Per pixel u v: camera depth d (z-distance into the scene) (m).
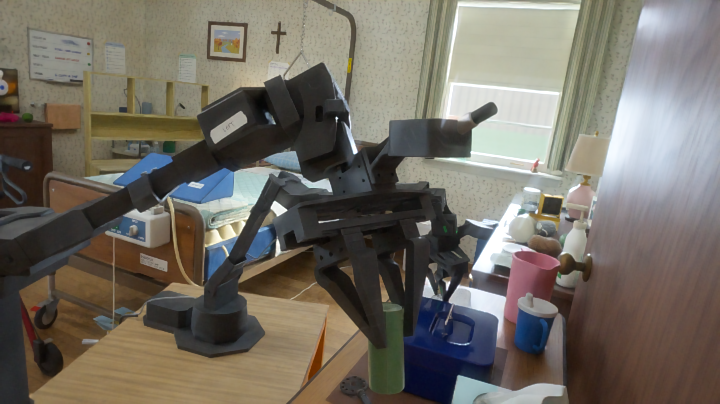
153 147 4.608
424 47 3.439
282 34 3.974
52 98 3.915
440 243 0.890
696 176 0.615
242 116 0.362
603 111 3.096
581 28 2.992
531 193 2.265
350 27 3.728
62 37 3.883
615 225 0.918
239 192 2.574
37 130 3.409
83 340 2.132
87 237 0.405
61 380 0.889
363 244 0.341
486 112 0.288
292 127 0.368
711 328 0.516
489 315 0.857
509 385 0.794
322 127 0.366
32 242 0.385
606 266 0.929
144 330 1.095
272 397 0.911
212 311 1.055
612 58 3.026
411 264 0.370
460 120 0.300
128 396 0.867
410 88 3.608
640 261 0.756
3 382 0.461
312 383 0.737
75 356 2.032
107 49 4.286
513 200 3.427
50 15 3.771
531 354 0.907
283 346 1.096
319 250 0.352
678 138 0.693
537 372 0.845
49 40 3.792
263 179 3.009
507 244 1.478
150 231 1.709
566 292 1.262
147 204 0.396
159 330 1.102
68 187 2.035
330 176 0.379
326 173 0.381
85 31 4.063
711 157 0.584
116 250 1.972
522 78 3.271
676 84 0.737
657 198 0.732
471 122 0.295
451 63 3.453
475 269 1.358
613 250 0.903
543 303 0.929
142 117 3.357
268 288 2.946
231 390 0.917
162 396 0.877
